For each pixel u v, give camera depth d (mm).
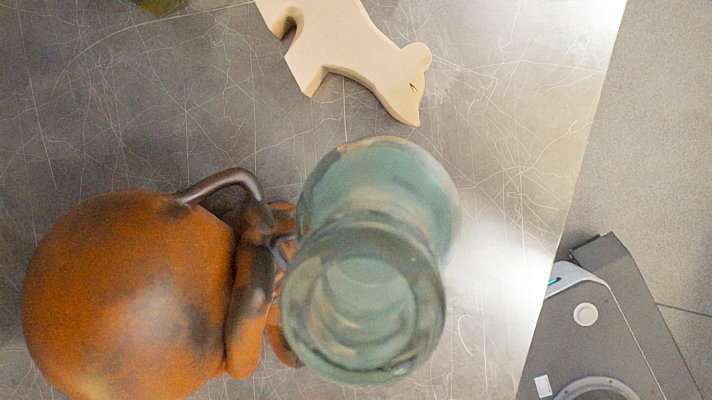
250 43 278
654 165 1134
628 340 936
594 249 1060
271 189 285
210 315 202
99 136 289
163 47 281
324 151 281
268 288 199
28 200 296
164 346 187
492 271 281
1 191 297
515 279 281
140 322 181
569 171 273
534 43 267
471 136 275
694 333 1166
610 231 1070
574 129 270
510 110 272
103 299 177
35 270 188
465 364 288
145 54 283
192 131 285
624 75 1119
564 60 267
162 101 285
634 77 1118
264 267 203
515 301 282
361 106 277
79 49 285
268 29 276
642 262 1158
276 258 221
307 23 250
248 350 205
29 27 286
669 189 1137
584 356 945
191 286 195
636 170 1138
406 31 271
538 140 272
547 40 267
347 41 249
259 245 216
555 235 277
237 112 282
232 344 203
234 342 202
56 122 290
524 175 275
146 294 183
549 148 272
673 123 1122
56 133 291
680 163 1130
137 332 180
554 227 276
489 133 274
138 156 289
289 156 283
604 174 1144
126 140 288
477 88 272
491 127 273
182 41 280
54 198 295
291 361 241
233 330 200
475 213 279
